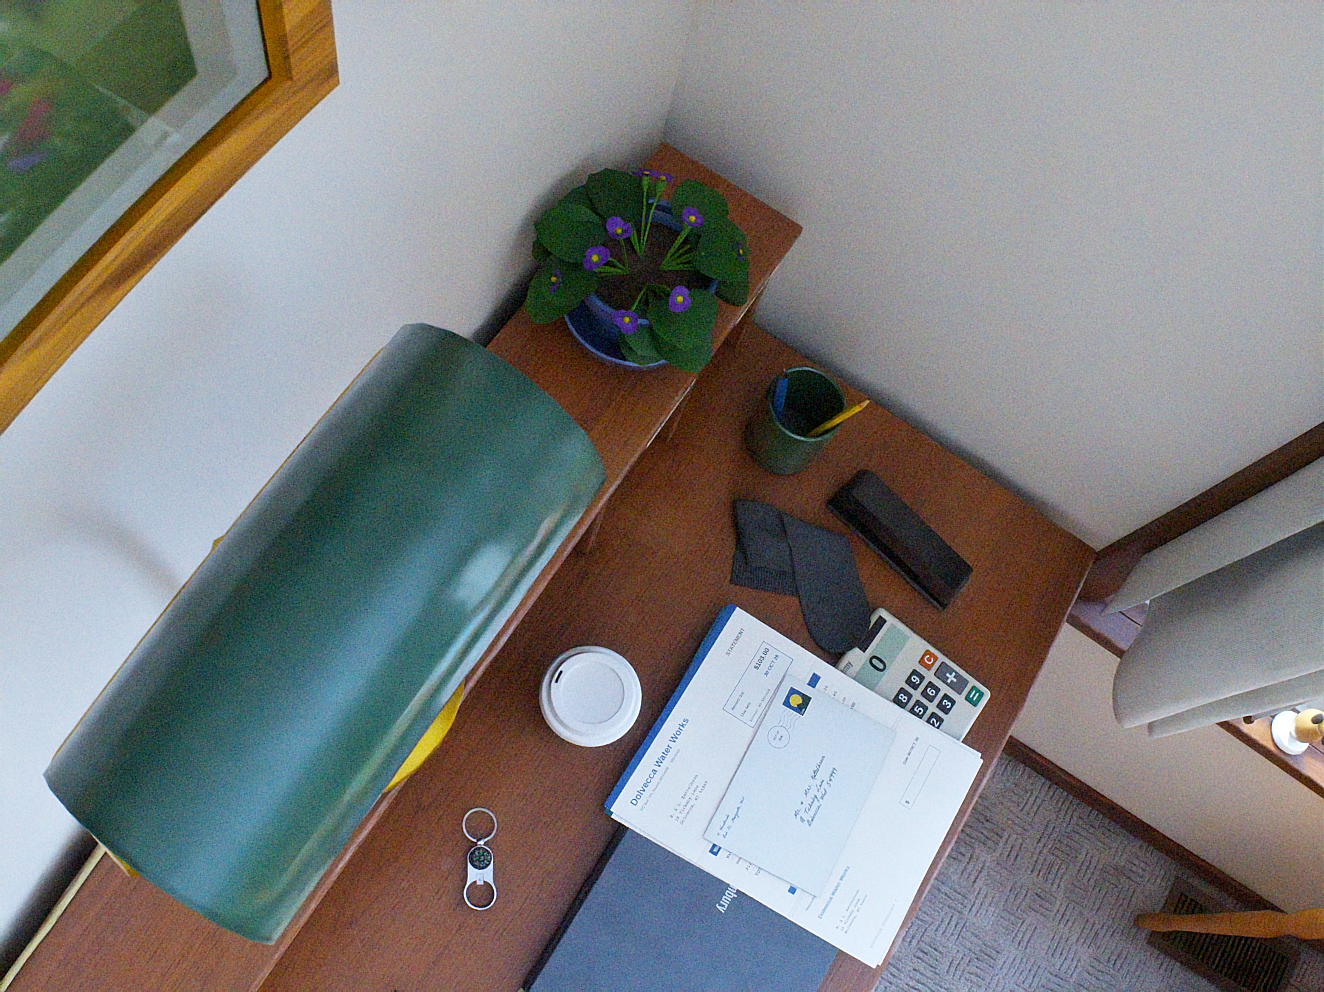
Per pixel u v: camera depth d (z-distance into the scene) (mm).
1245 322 766
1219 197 692
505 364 429
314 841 380
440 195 625
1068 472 1059
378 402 423
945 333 996
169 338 447
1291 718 1190
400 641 395
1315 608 735
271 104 383
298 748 371
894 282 979
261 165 433
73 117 294
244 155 387
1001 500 1092
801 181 938
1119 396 923
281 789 367
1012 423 1049
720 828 906
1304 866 1489
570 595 986
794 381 1022
